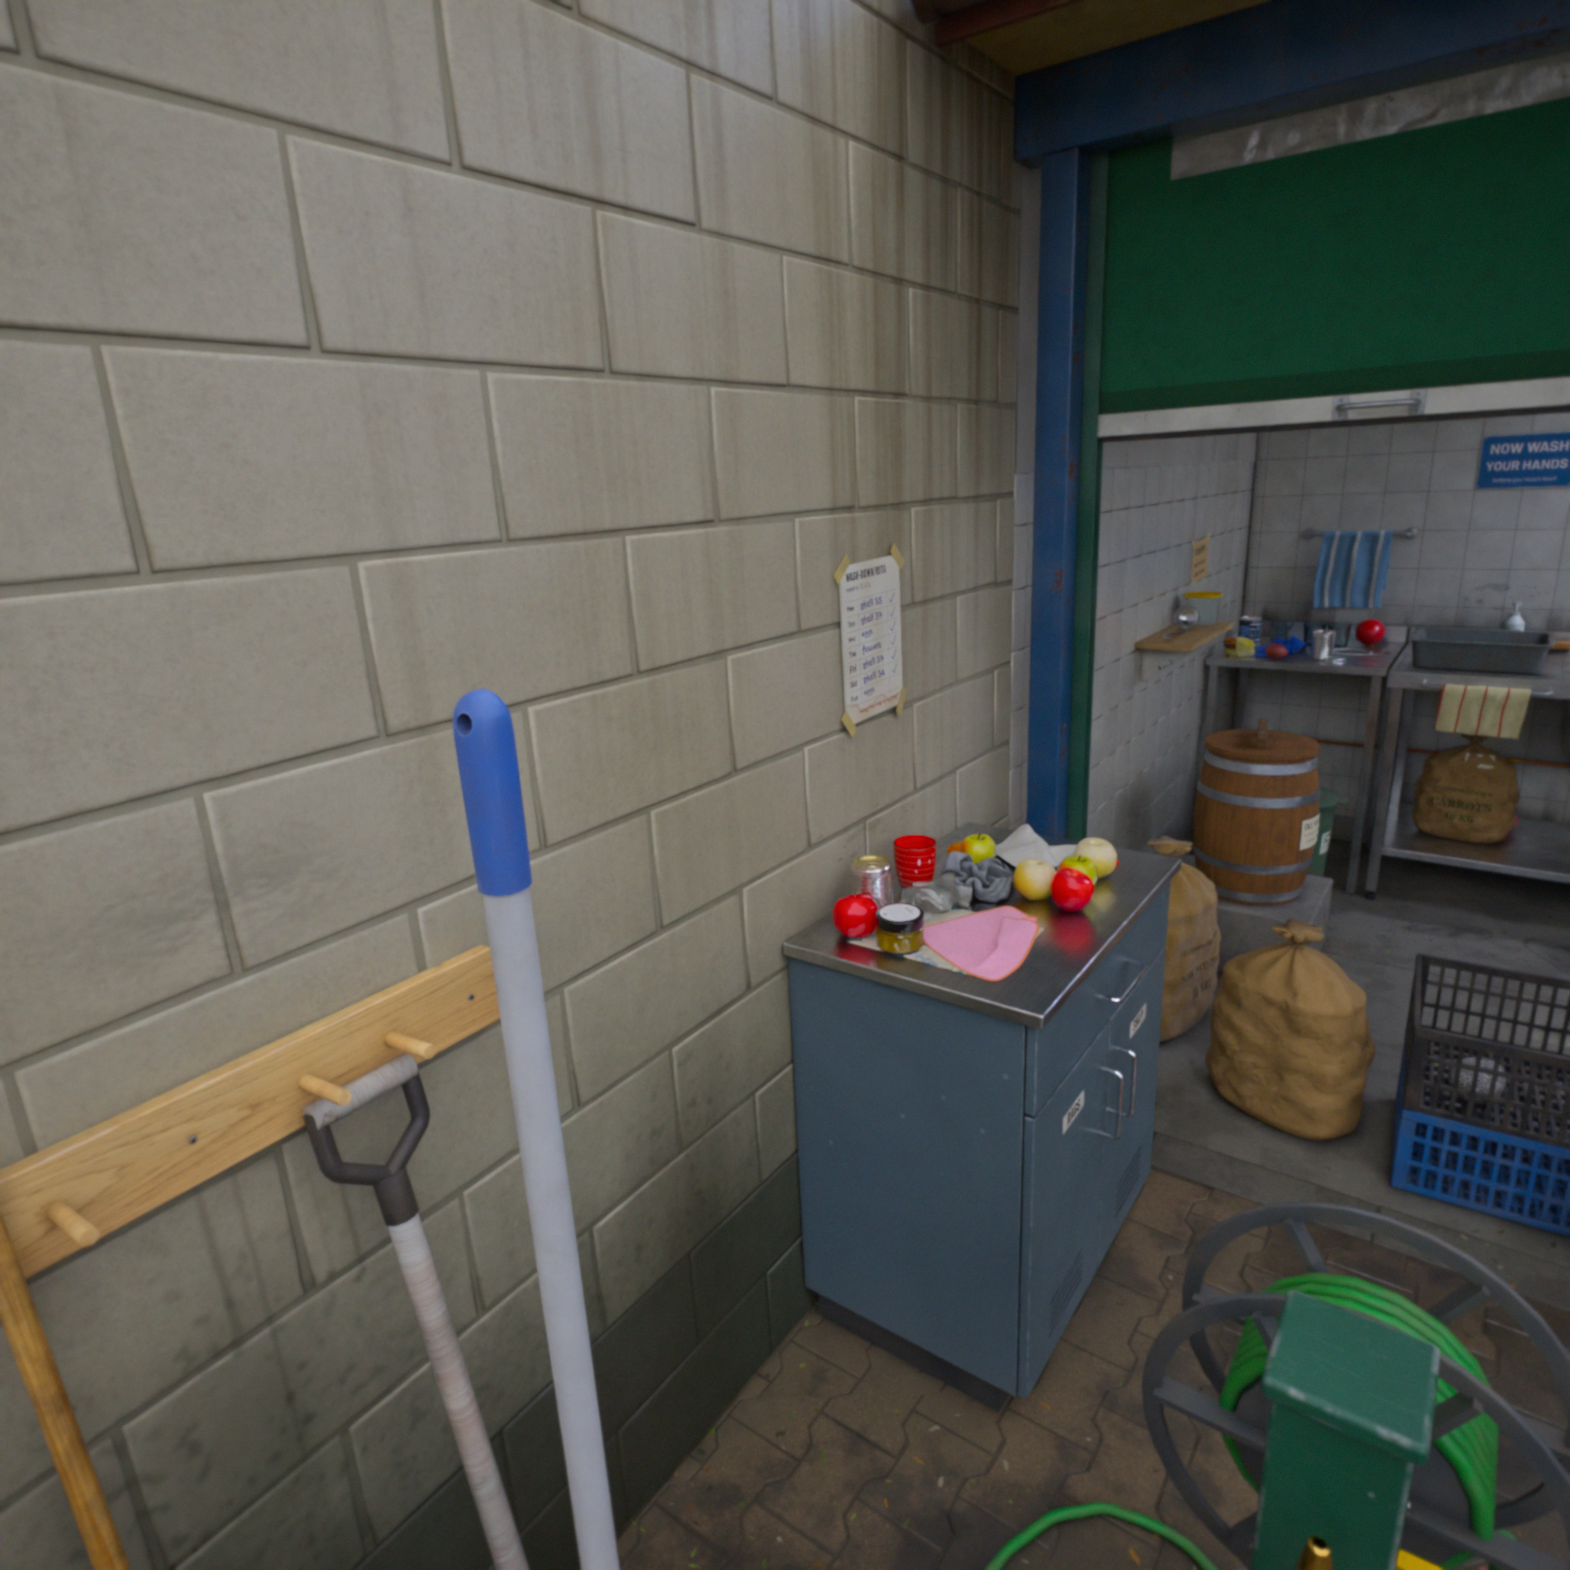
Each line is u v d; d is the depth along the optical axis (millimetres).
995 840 2226
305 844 1041
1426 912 3695
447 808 1178
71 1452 858
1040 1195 1652
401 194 1032
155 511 887
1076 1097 1743
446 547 1134
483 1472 1150
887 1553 1587
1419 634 3763
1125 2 1747
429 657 1130
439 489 1114
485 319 1131
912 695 2066
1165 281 2098
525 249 1163
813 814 1819
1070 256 2097
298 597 1001
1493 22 1618
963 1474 1706
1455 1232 2178
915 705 2084
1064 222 2087
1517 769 3966
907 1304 1854
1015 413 2287
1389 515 3999
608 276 1267
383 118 1007
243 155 906
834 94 1592
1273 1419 725
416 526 1097
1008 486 2308
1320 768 4394
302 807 1033
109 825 890
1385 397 1912
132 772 899
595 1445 591
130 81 833
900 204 1787
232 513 939
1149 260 2105
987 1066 1602
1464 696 3398
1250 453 4162
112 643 873
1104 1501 1650
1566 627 3759
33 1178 856
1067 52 1945
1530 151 1712
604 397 1289
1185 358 2114
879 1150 1794
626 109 1255
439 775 1163
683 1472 1734
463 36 1063
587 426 1272
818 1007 1791
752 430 1538
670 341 1370
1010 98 2075
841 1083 1807
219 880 978
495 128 1109
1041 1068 1571
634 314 1311
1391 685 3573
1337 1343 739
